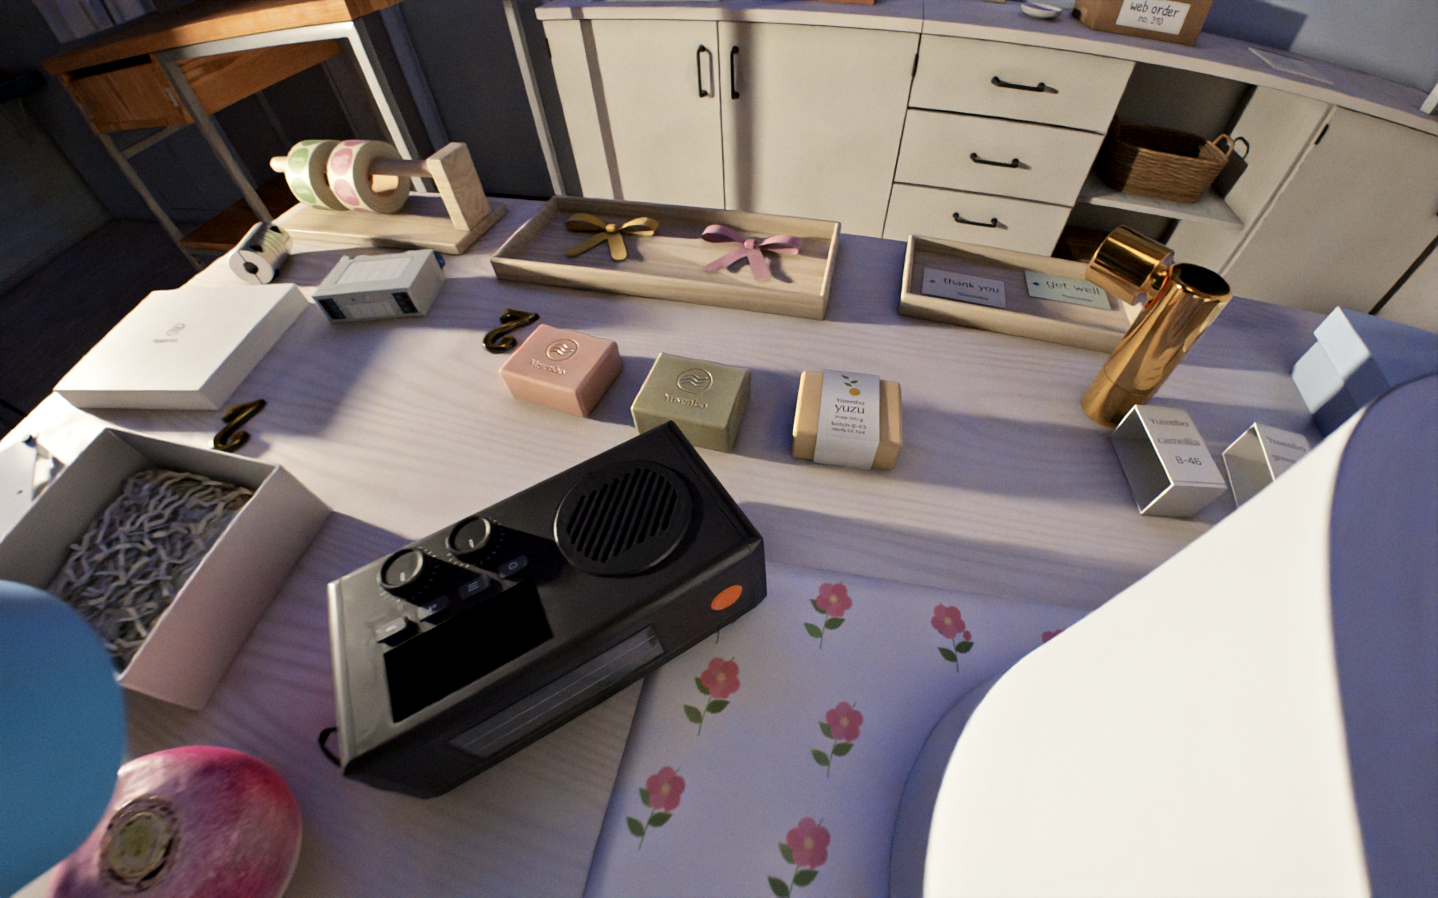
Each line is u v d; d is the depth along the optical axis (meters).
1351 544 0.059
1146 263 0.269
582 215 0.488
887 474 0.312
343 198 0.470
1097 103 1.119
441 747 0.172
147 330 0.386
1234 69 0.965
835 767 0.213
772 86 1.283
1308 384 0.346
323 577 0.269
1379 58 1.086
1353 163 1.018
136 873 0.122
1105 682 0.098
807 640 0.248
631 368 0.375
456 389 0.364
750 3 1.187
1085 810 0.084
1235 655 0.066
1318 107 0.999
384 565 0.203
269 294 0.411
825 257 0.458
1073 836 0.085
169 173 2.087
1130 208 1.308
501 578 0.203
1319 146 1.023
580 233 0.492
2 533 0.257
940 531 0.286
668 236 0.485
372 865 0.185
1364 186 1.043
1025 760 0.115
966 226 1.437
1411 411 0.074
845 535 0.286
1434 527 0.060
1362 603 0.053
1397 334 0.304
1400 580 0.055
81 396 0.346
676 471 0.237
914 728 0.222
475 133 2.098
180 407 0.352
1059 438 0.328
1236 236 1.276
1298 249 1.208
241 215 1.313
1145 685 0.084
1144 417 0.295
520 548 0.213
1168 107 1.364
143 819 0.132
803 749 0.217
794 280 0.436
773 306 0.407
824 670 0.239
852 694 0.232
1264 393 0.353
